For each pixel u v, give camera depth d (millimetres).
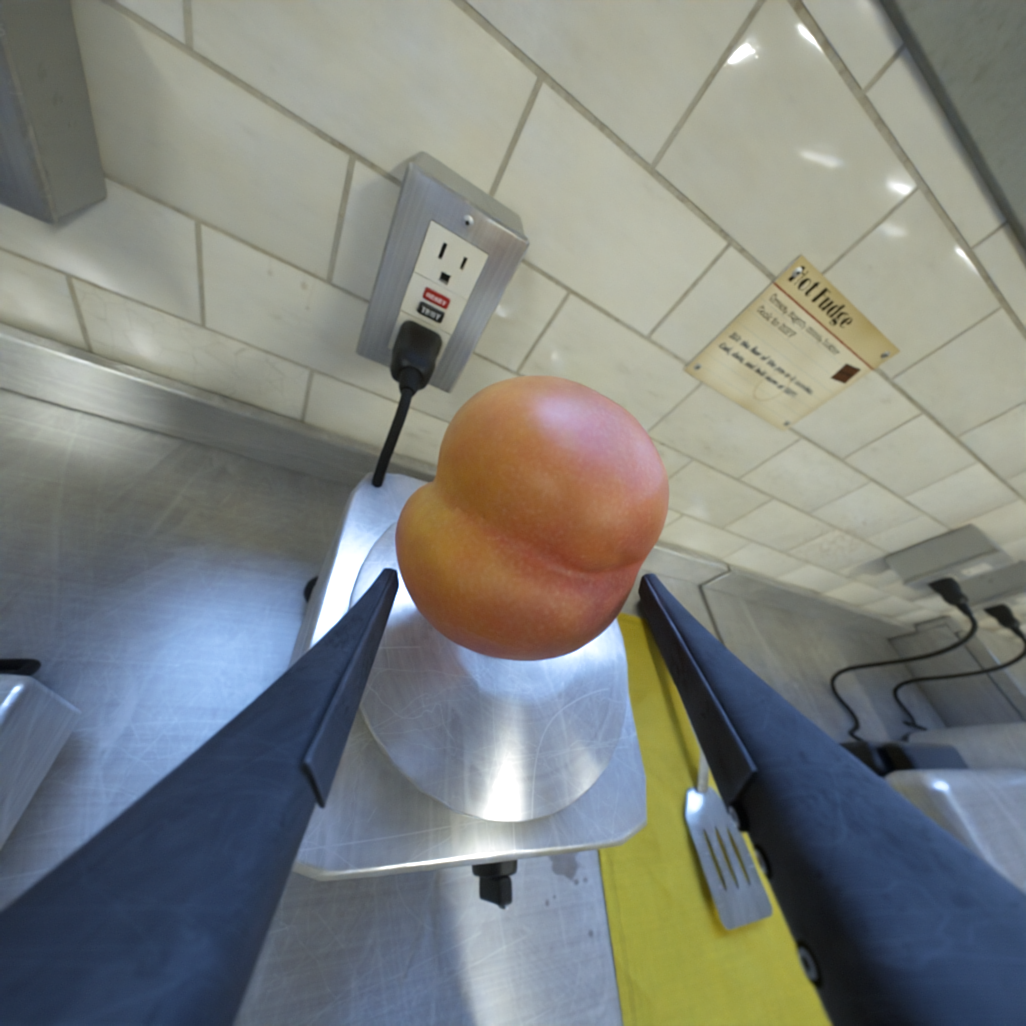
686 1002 287
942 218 247
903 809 62
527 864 288
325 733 73
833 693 645
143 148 207
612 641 220
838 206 239
